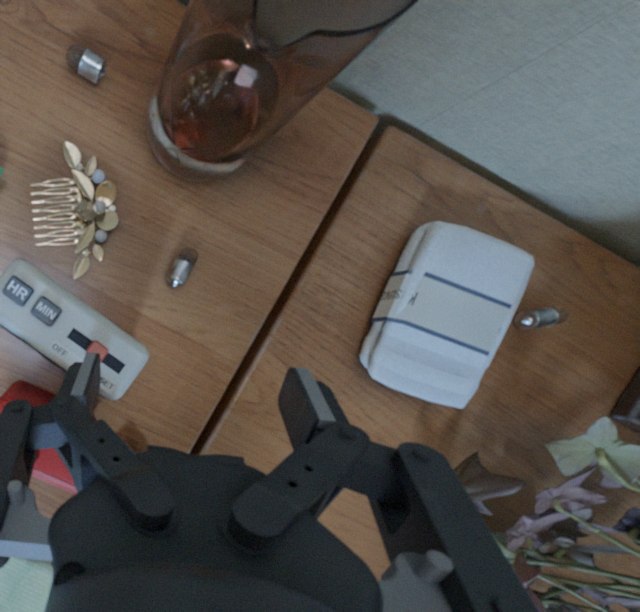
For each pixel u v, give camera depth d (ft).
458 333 0.933
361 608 0.275
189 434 1.048
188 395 1.037
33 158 0.976
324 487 0.338
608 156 0.850
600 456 0.730
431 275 0.919
